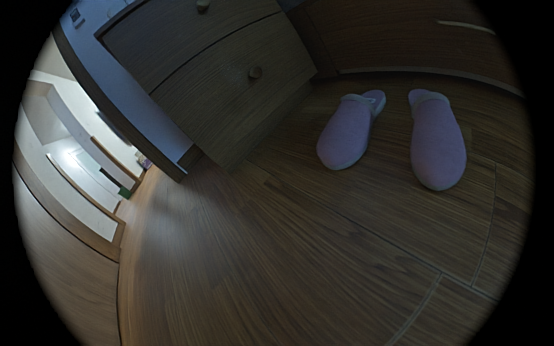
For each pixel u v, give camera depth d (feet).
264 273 0.720
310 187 0.936
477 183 0.347
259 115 1.338
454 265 0.276
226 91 1.120
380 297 0.393
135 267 1.500
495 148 0.303
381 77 1.258
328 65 1.499
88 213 2.252
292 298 0.567
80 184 6.255
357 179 0.790
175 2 0.627
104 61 1.115
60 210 1.254
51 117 3.159
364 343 0.294
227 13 0.873
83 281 0.862
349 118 0.858
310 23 1.168
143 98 1.695
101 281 1.215
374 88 1.206
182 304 0.788
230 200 1.282
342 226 0.680
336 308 0.452
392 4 0.544
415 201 0.536
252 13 0.970
